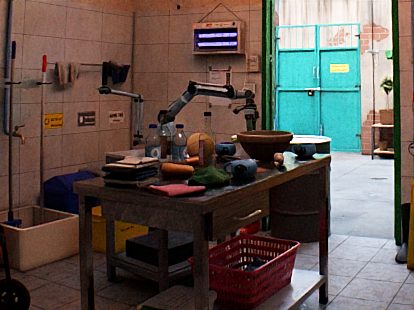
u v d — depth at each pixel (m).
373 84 8.238
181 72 4.512
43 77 3.491
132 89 4.695
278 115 8.830
